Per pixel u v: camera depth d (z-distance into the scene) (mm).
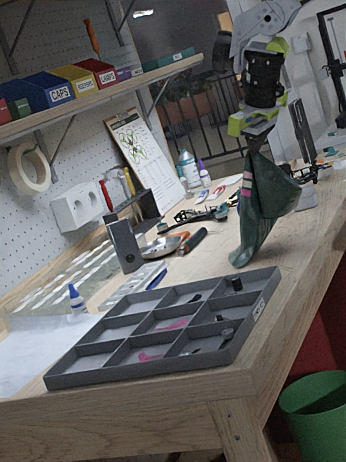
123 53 2264
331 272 1551
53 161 1781
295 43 3612
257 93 1317
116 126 2111
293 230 1545
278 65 1297
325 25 3343
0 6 1691
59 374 1119
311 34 3613
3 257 1579
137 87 1845
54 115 1484
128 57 2288
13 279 1593
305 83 3695
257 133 1342
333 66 3355
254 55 1291
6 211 1619
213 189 2246
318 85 3677
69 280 1575
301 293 1250
